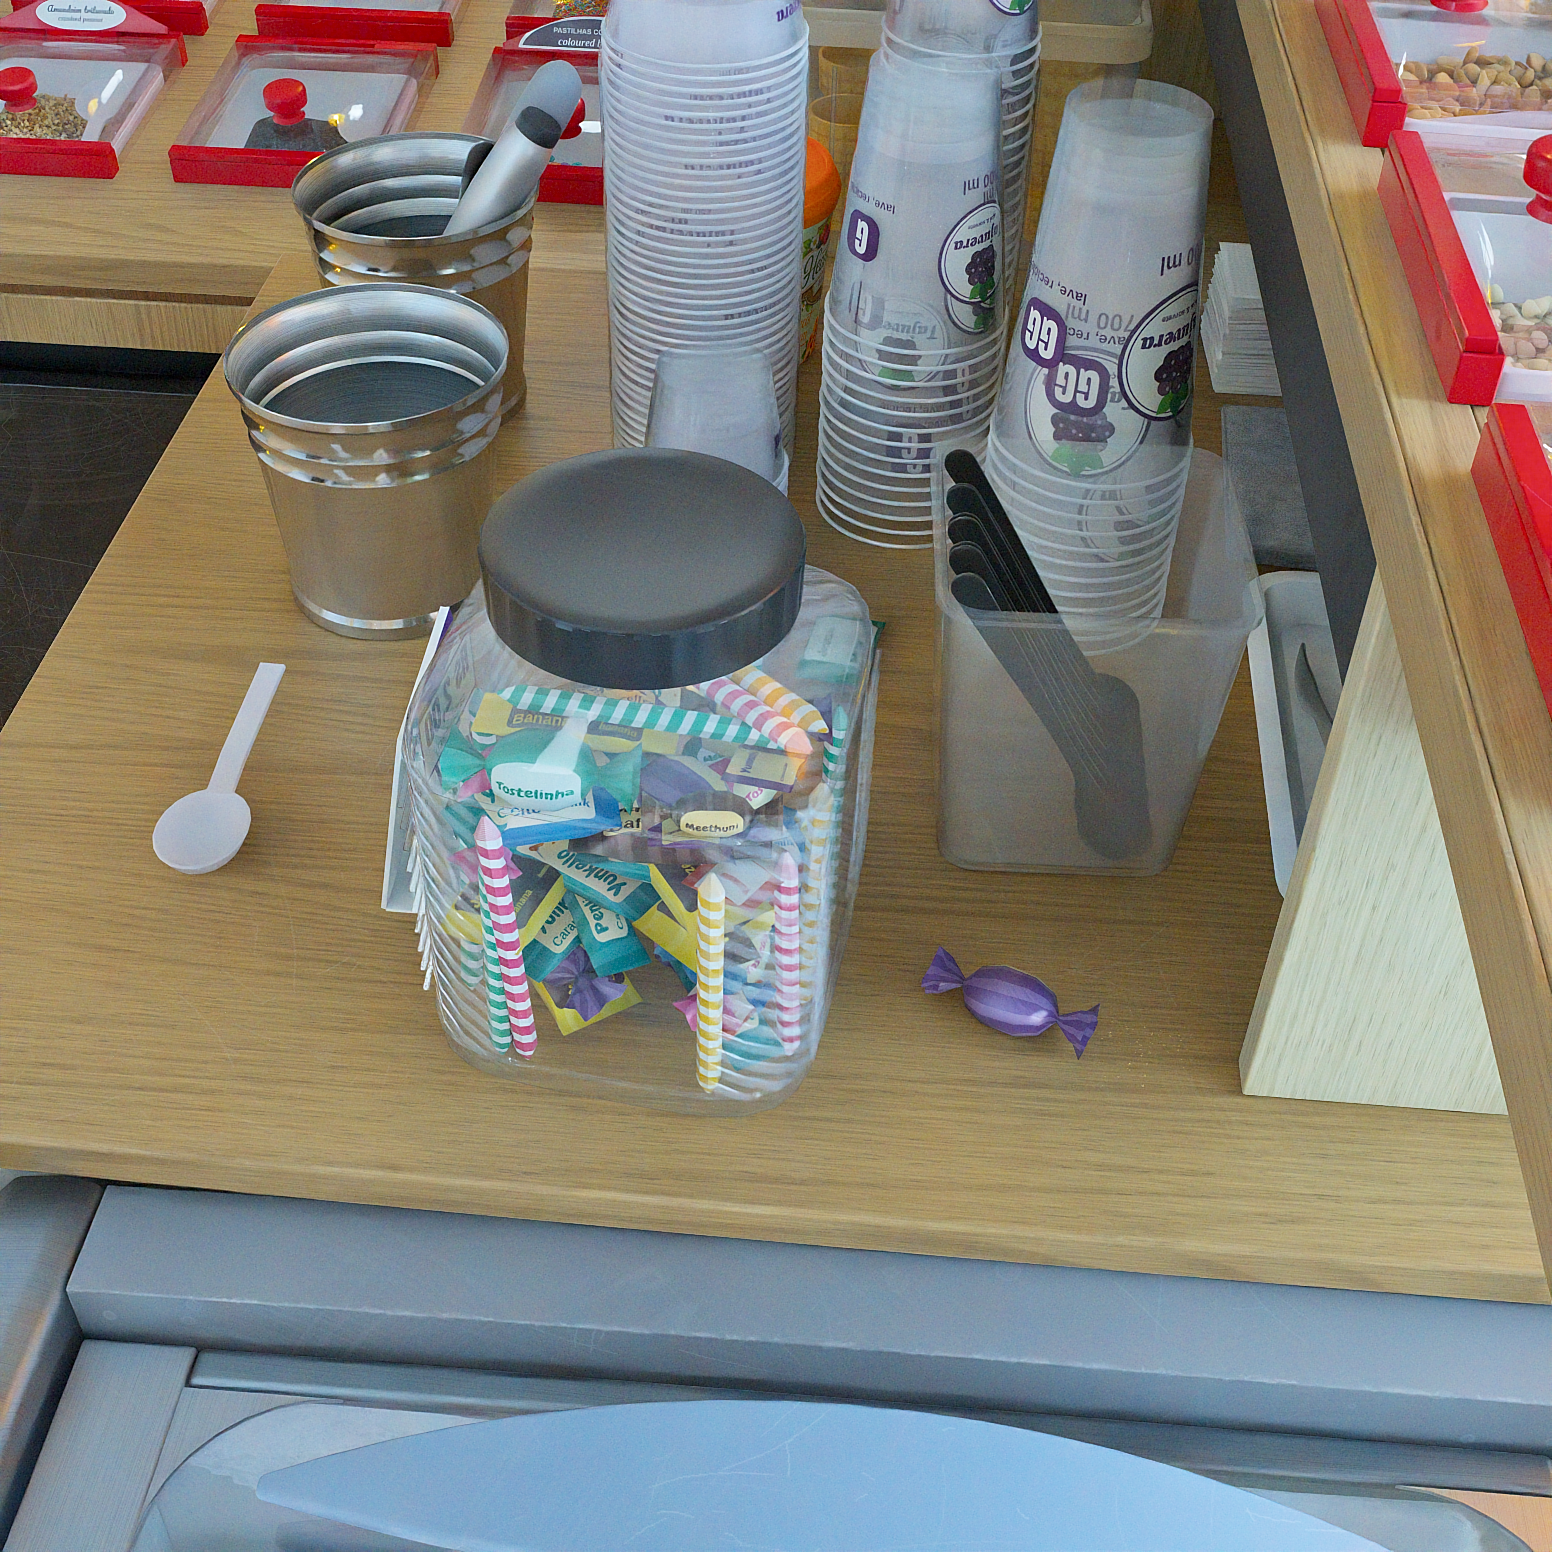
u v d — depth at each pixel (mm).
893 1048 767
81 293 1305
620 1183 716
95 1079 746
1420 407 596
